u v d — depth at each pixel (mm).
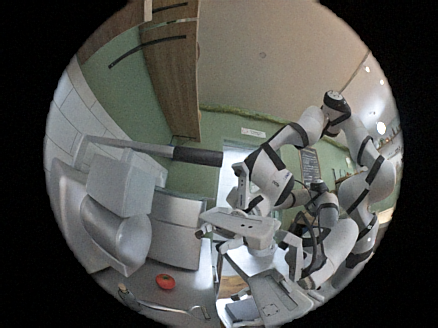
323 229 147
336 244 78
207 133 1611
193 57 458
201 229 211
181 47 387
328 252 76
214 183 1353
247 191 268
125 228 96
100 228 66
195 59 471
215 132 1635
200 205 346
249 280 133
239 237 163
